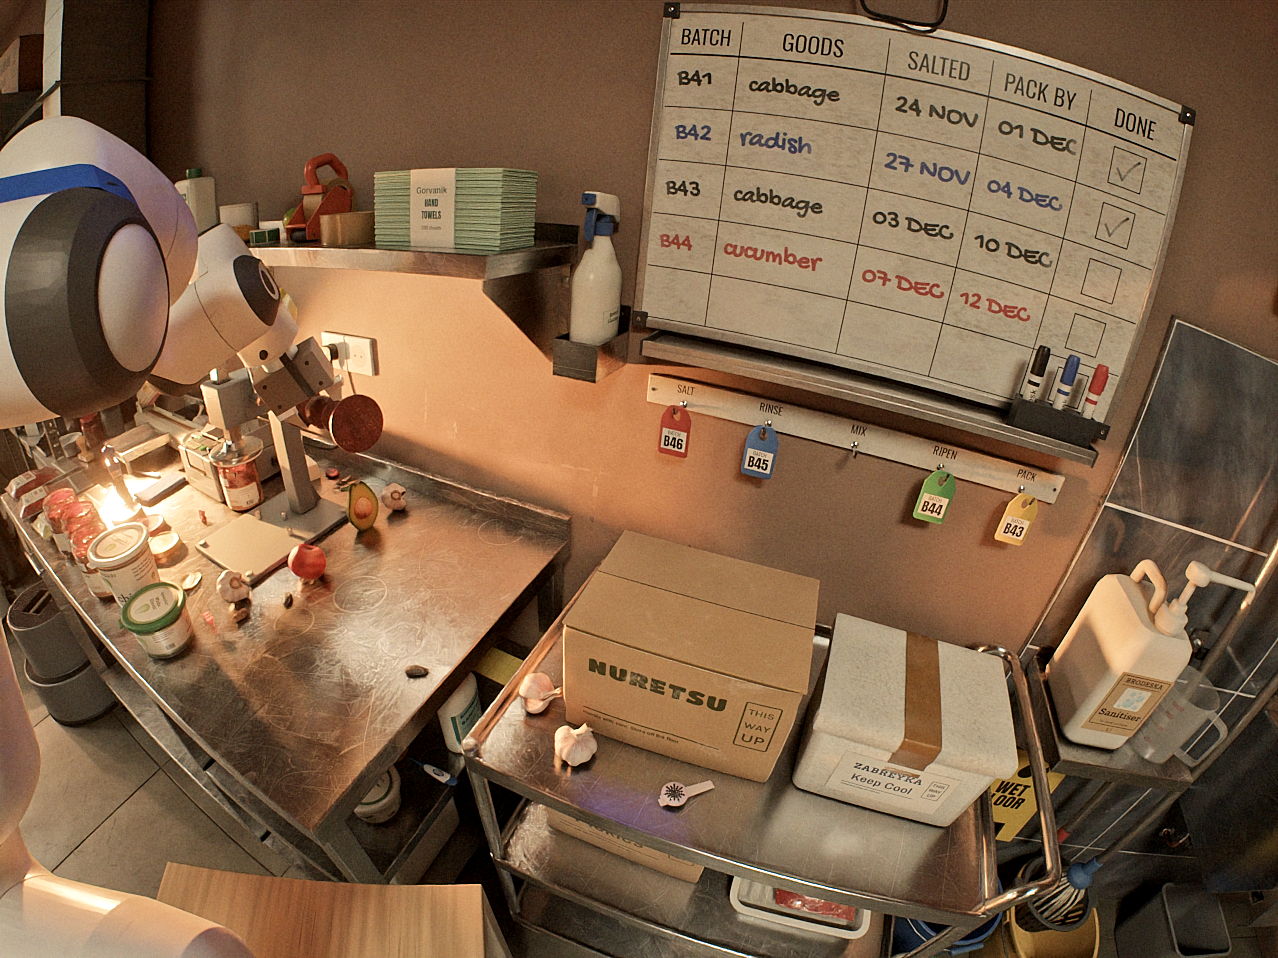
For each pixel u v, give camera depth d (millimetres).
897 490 832
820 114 622
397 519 1056
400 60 774
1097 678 637
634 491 1003
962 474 773
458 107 787
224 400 758
